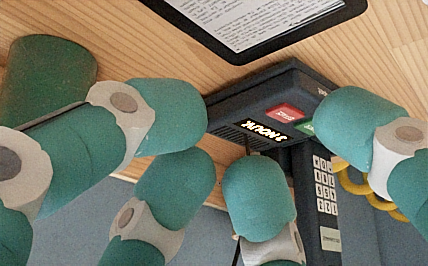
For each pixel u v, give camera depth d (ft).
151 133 0.321
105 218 1.434
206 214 1.895
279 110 1.137
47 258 1.232
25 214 0.215
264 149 1.471
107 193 1.466
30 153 0.229
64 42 1.055
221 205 1.938
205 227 1.868
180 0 0.897
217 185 1.915
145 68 1.195
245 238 0.408
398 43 1.069
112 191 1.486
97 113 0.282
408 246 3.733
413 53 1.110
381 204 3.243
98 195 1.432
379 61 1.147
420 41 1.060
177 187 0.384
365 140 0.348
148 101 0.322
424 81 1.245
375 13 0.961
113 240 0.376
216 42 1.025
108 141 0.277
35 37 1.039
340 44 1.076
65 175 0.243
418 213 0.298
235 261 1.162
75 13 0.974
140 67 1.191
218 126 1.274
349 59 1.140
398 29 1.015
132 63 1.171
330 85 1.198
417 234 3.719
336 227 1.383
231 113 1.207
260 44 1.033
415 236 3.724
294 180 1.405
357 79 1.239
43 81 0.996
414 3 0.928
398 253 3.766
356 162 0.364
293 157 1.432
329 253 1.308
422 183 0.297
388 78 1.231
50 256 1.241
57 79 1.013
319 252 1.278
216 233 1.924
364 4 0.891
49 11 0.968
